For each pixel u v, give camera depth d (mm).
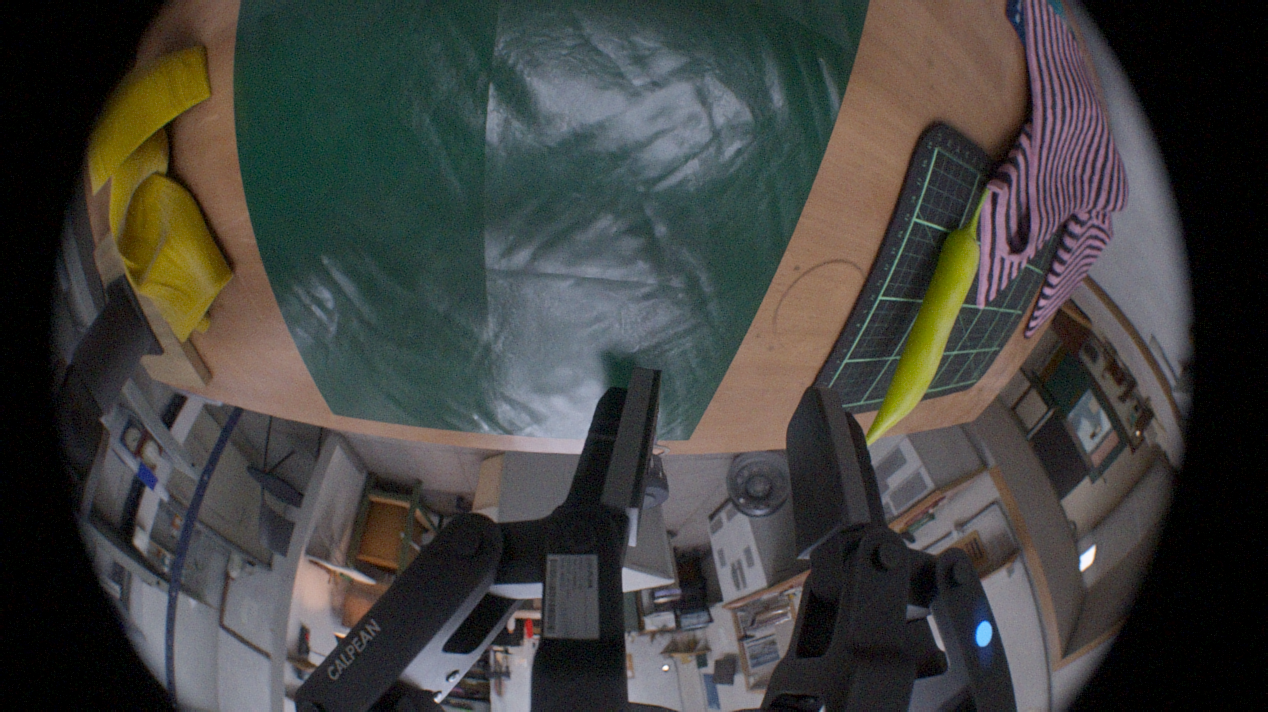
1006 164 91
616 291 146
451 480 1998
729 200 122
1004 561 675
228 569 1120
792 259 144
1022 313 190
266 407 175
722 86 93
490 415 194
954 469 973
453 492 2122
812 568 56
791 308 164
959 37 59
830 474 57
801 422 78
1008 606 556
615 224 126
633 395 74
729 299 155
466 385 175
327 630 1003
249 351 139
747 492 2023
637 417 69
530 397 186
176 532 700
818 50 81
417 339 151
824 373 198
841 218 130
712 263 141
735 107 98
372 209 106
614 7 73
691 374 187
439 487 2065
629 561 1062
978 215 112
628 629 4117
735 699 2419
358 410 182
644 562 1166
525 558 50
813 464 66
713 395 202
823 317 170
